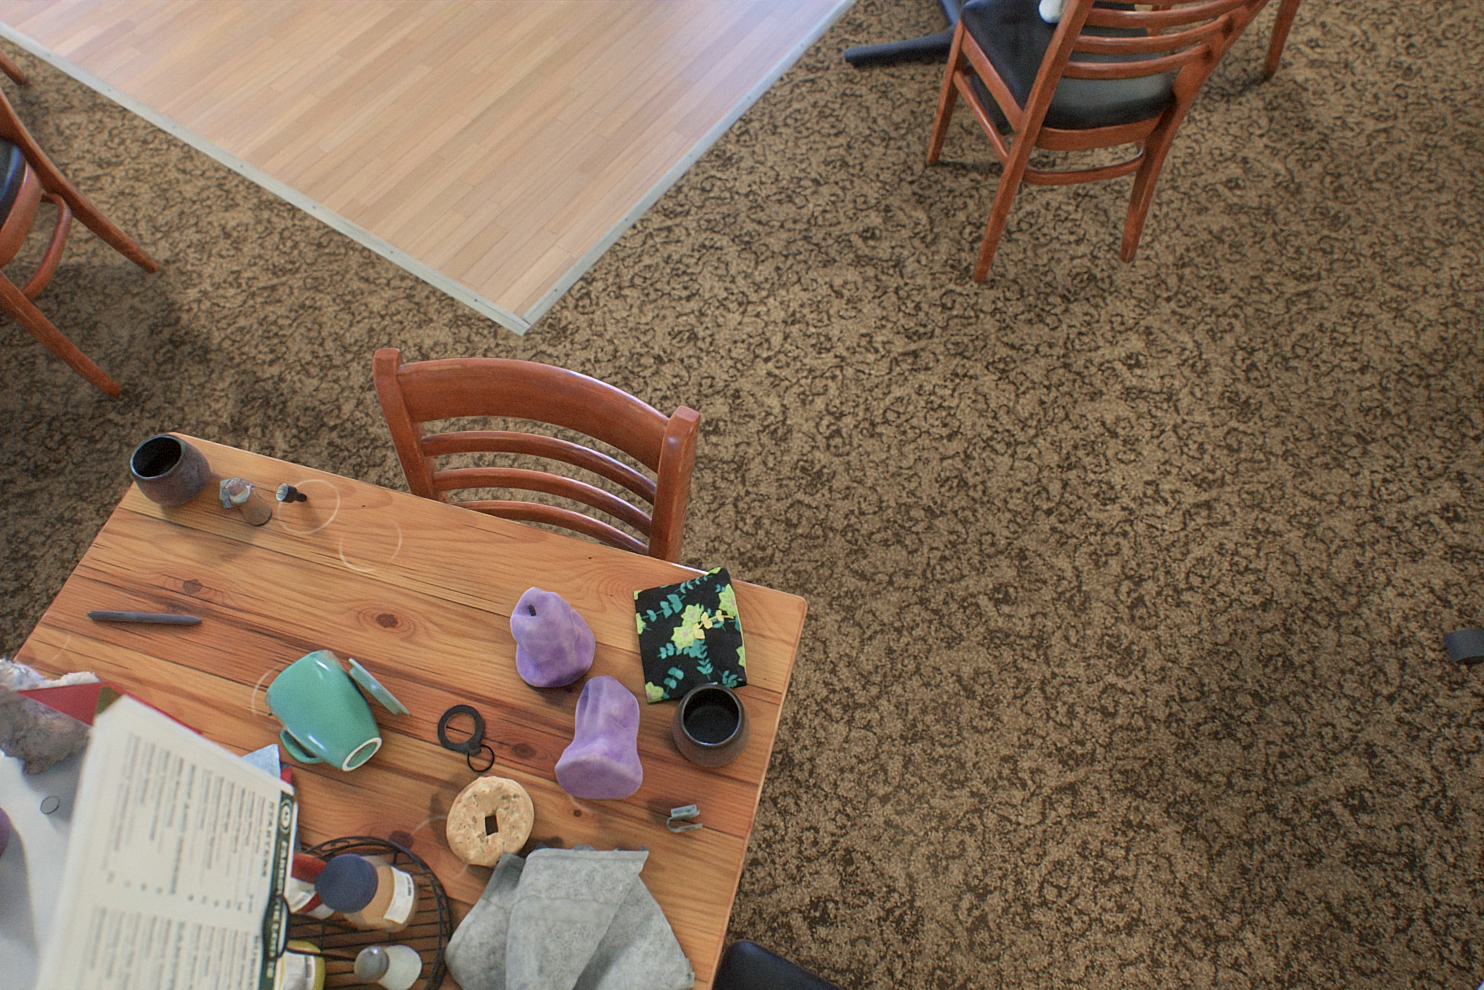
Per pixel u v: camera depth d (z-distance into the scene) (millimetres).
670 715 1040
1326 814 1700
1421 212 2444
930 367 2209
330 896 797
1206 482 2047
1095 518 2006
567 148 2599
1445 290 2312
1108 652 1858
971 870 1661
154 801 601
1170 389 2171
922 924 1619
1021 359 2218
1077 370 2200
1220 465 2068
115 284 2372
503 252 2408
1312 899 1630
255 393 2196
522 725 1036
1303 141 2584
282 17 2921
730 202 2485
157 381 2218
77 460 2110
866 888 1649
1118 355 2221
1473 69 2725
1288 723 1783
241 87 2754
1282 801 1712
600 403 1165
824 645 1872
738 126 2634
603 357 2234
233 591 1120
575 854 939
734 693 982
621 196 2503
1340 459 2073
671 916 939
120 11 2947
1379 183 2499
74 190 2135
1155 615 1895
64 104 2724
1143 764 1748
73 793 1004
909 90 2705
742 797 996
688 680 1048
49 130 2668
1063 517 2008
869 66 2761
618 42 2833
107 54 2840
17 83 2764
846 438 2113
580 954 882
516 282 2356
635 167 2558
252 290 2355
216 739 1032
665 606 1100
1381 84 2699
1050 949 1596
